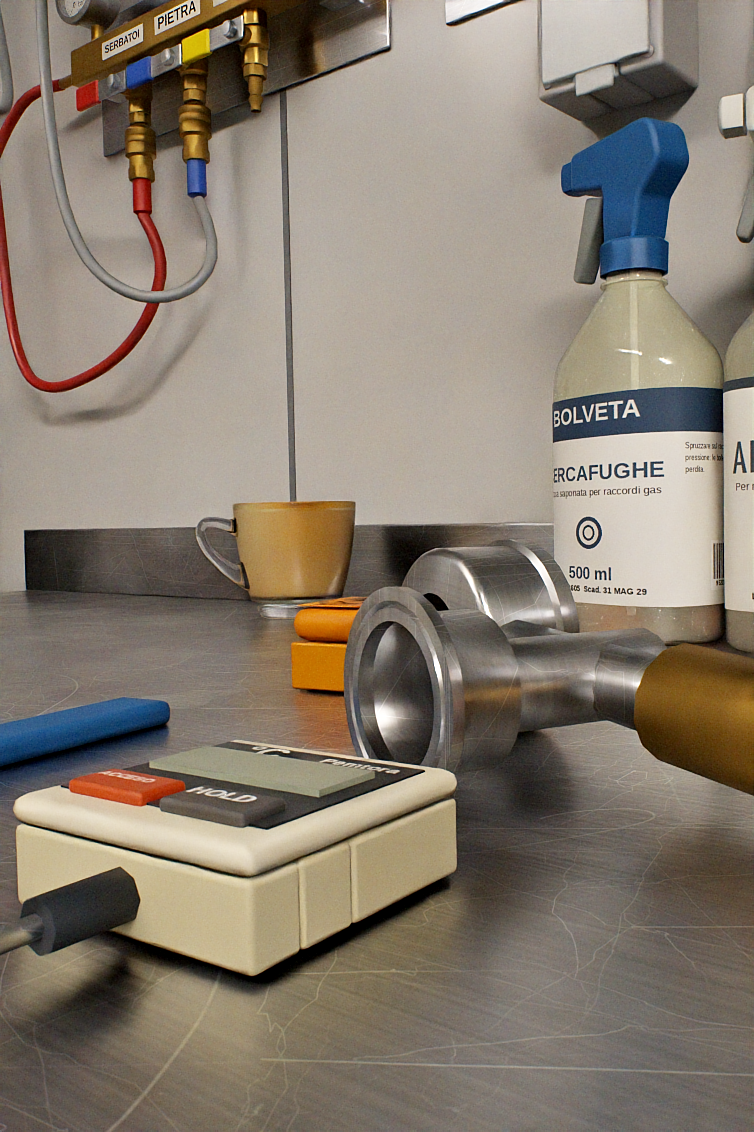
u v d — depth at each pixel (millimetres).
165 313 946
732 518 486
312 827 162
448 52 739
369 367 798
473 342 737
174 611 781
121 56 889
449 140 742
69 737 310
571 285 686
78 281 1026
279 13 810
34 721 315
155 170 945
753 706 213
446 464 757
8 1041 137
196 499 931
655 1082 124
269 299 862
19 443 1105
